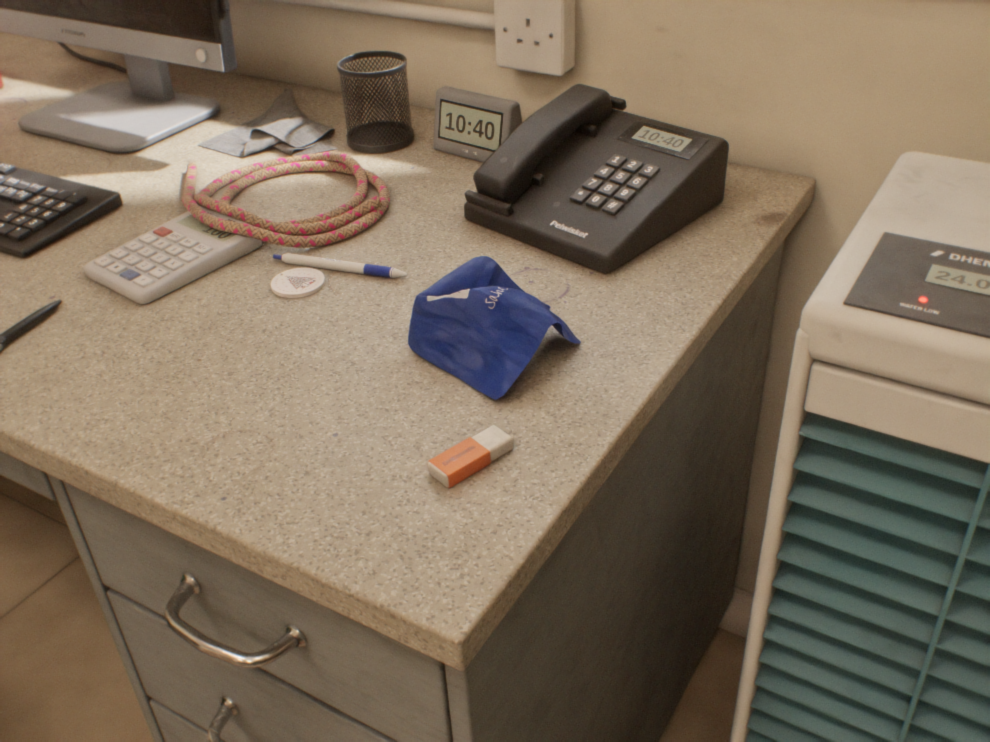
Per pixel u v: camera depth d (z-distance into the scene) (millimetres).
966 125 959
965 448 639
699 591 1216
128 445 729
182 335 852
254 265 951
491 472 688
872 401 656
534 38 1118
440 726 693
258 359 816
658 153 982
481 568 614
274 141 1180
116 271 921
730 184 1058
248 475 696
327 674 744
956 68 938
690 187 955
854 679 820
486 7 1168
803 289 1143
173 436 736
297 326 856
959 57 932
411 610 588
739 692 883
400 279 917
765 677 866
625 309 858
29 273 956
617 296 876
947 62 939
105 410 766
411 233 993
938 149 985
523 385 771
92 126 1244
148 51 1147
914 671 785
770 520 758
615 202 940
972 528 668
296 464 703
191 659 869
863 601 768
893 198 769
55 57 1538
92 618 1573
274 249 977
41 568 1669
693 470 1021
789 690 855
